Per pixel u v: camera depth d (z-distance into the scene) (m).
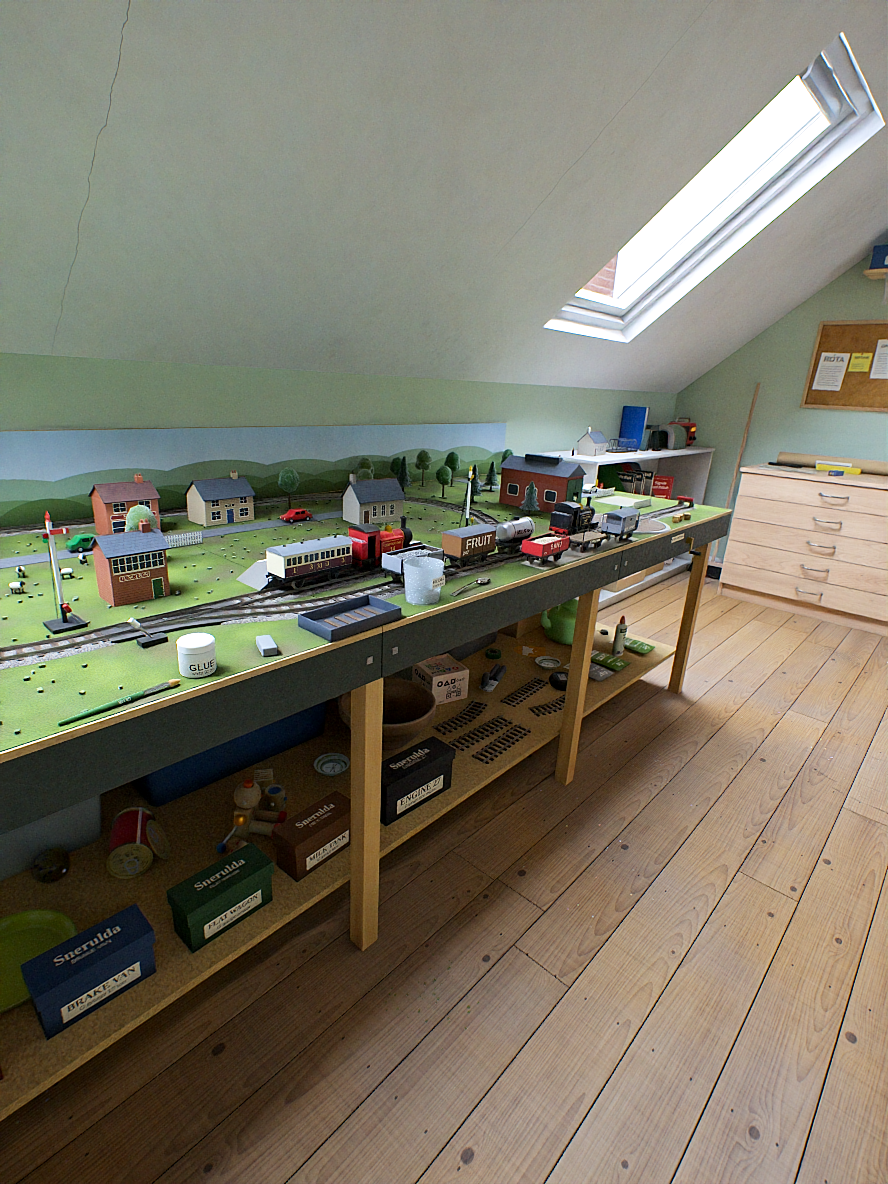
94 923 1.150
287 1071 1.086
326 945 1.332
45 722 0.711
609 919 1.434
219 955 1.100
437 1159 0.973
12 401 1.491
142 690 0.793
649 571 3.930
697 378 4.191
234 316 1.683
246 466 1.972
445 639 1.184
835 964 1.348
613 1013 1.217
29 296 1.347
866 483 3.173
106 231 1.286
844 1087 1.105
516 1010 1.213
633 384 3.710
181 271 1.466
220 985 1.232
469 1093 1.066
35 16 0.917
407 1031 1.163
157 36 1.008
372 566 1.284
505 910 1.444
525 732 1.858
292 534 1.617
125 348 1.614
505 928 1.396
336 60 1.171
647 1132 1.023
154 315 1.554
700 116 1.770
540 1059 1.126
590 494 2.482
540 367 2.885
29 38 0.938
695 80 1.631
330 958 1.302
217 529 1.624
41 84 0.999
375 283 1.816
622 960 1.332
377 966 1.290
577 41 1.365
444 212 1.672
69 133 1.084
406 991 1.240
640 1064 1.126
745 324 3.605
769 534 3.551
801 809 1.857
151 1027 1.147
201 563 1.332
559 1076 1.100
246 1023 1.163
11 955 1.074
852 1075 1.126
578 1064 1.121
